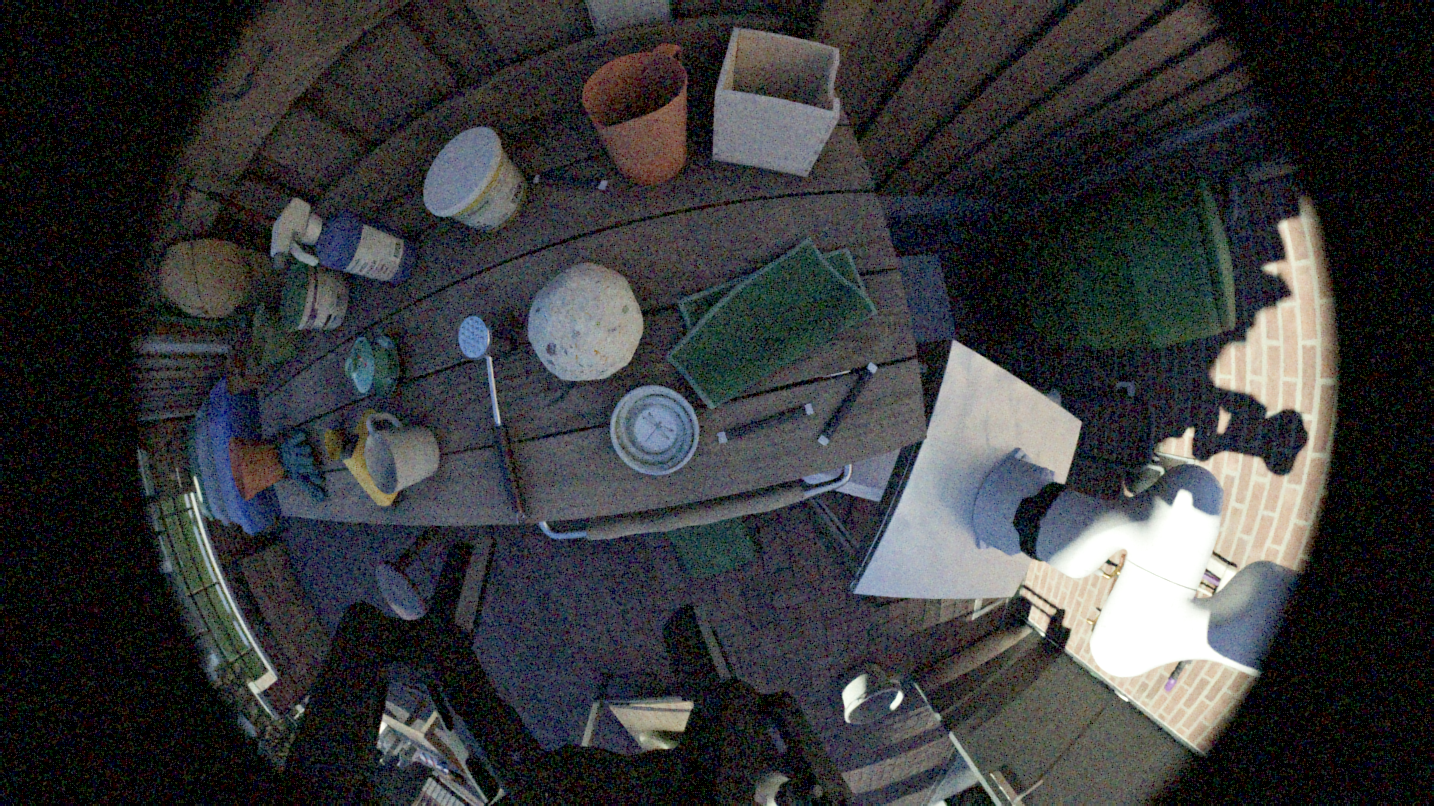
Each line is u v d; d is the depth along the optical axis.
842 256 0.389
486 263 0.363
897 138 0.633
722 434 0.387
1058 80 0.304
